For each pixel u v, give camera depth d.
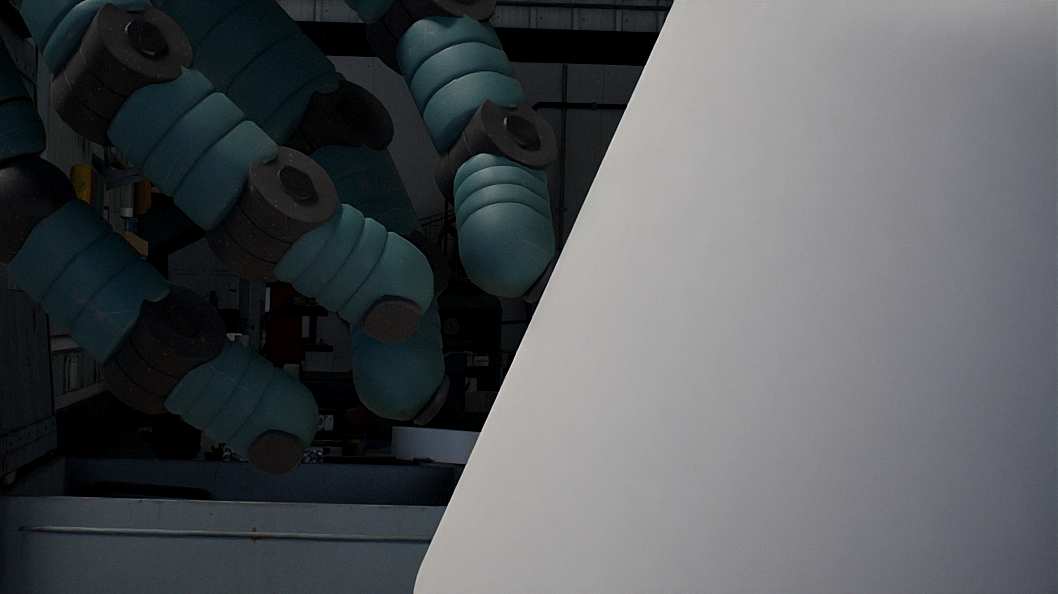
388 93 15.811
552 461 0.374
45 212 0.496
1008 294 0.329
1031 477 0.326
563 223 15.806
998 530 0.327
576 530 0.364
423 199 15.799
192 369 0.493
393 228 0.541
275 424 0.496
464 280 15.047
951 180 0.335
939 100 0.337
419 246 0.542
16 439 3.402
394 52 0.536
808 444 0.340
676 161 0.368
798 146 0.349
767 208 0.350
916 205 0.336
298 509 3.137
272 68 0.555
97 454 4.910
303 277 0.477
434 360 0.526
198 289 7.894
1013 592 0.325
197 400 0.496
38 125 0.506
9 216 0.494
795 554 0.338
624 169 0.383
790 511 0.339
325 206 0.476
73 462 4.000
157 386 0.495
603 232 0.382
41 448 3.761
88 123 0.479
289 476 4.020
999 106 0.333
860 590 0.333
